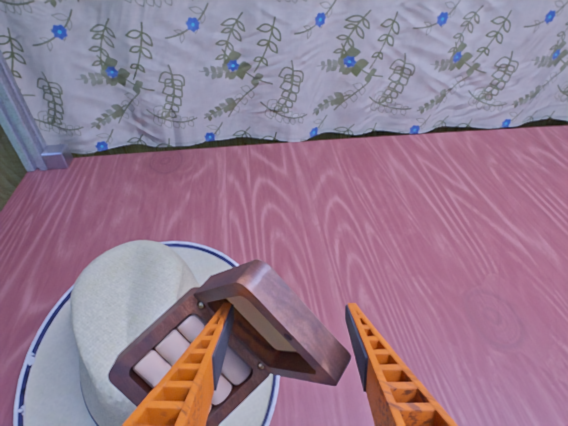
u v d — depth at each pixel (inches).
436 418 3.84
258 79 27.39
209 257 20.95
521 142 30.62
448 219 23.49
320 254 21.30
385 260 20.94
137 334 12.51
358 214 23.87
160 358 7.36
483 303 18.72
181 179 26.77
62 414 14.73
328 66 27.96
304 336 5.63
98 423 13.67
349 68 27.82
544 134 31.65
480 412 14.78
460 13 25.80
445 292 19.26
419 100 29.63
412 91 29.16
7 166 32.83
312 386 15.65
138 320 12.85
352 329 5.98
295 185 26.19
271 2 23.64
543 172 27.37
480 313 18.28
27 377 15.54
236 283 5.49
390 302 18.82
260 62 26.45
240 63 26.81
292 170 27.57
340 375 5.81
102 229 22.88
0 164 32.61
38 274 20.20
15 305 18.67
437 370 16.13
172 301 13.30
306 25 24.85
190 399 4.05
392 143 30.44
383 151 29.52
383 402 4.13
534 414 14.67
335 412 14.85
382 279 19.93
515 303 18.70
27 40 23.58
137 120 28.82
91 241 22.11
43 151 27.14
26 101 26.36
